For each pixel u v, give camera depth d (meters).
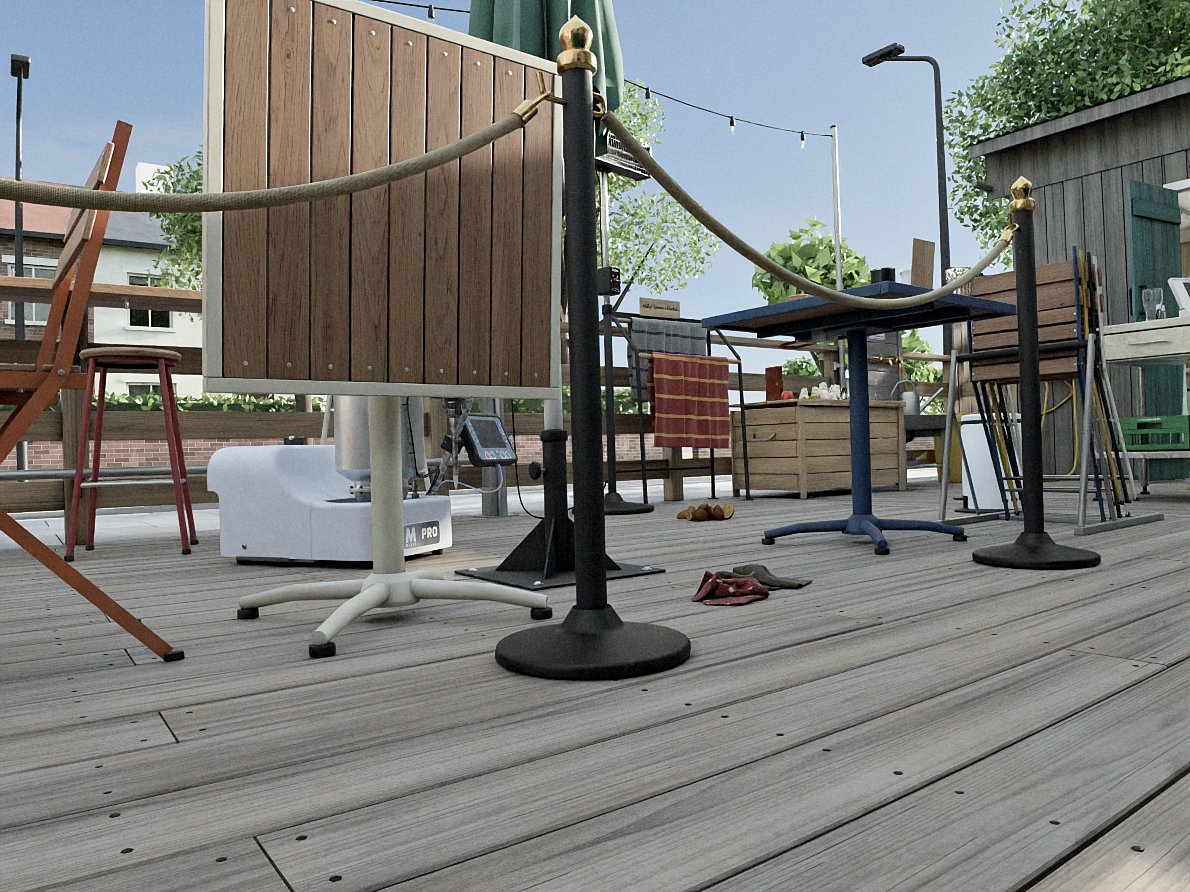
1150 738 0.832
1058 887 0.560
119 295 3.109
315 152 1.413
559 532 2.142
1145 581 1.753
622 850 0.643
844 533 2.933
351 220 1.462
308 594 1.620
